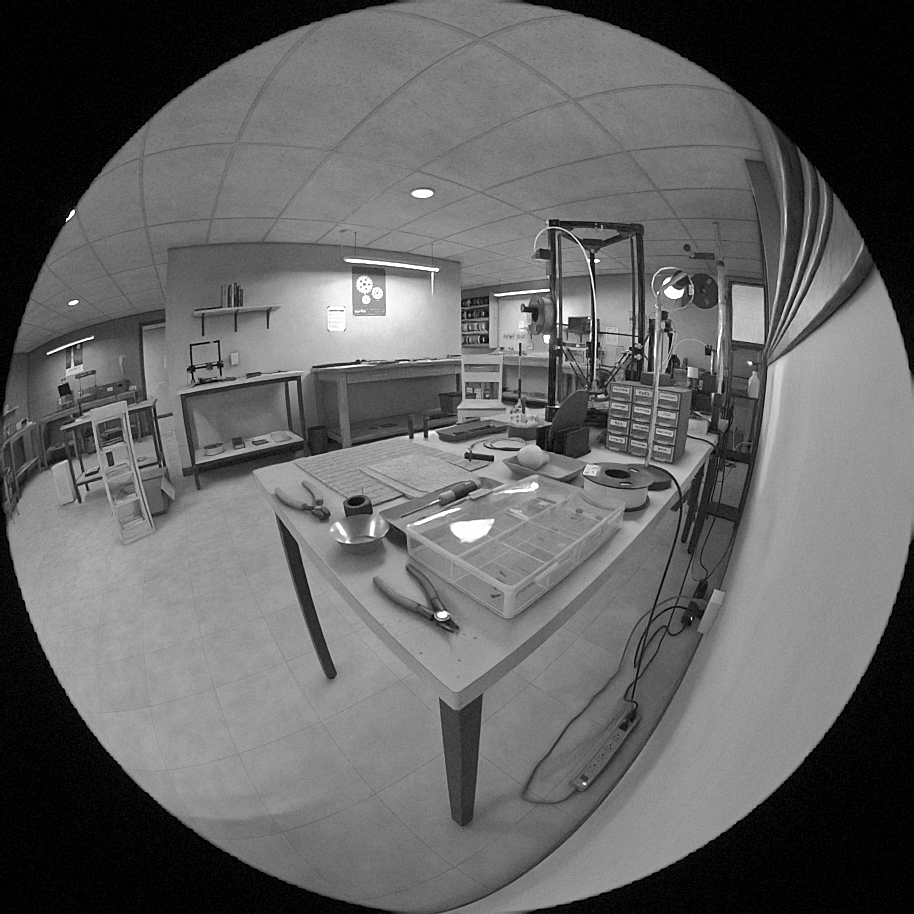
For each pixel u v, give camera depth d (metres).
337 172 1.730
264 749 0.671
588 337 5.291
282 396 3.437
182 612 1.163
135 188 0.938
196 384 2.420
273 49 0.380
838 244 0.051
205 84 0.386
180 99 0.370
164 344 6.391
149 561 1.469
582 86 0.842
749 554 0.467
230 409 3.072
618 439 0.906
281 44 0.362
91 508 1.964
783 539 0.203
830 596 0.067
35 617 0.526
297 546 0.841
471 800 0.463
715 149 0.989
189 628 1.083
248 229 2.380
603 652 1.093
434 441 1.020
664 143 1.146
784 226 0.111
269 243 2.868
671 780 0.144
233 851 0.224
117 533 1.680
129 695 0.634
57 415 2.962
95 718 0.385
